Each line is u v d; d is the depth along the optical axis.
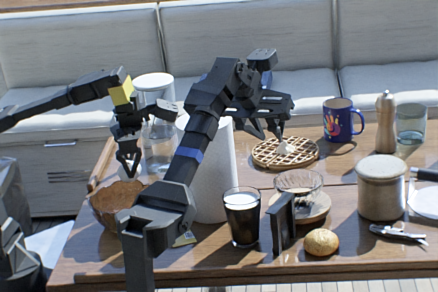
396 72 3.272
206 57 3.424
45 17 3.374
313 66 3.416
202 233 1.733
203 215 1.761
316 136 2.142
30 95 3.433
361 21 3.292
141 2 3.500
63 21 3.361
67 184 3.227
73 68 3.479
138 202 1.259
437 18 3.271
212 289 2.199
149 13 3.328
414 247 1.608
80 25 3.364
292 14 3.293
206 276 1.575
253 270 1.562
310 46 3.365
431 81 3.147
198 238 1.716
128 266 1.201
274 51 1.444
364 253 1.605
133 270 1.197
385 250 1.608
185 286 1.588
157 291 2.793
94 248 1.720
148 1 3.496
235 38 3.362
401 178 1.677
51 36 3.399
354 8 3.262
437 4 3.237
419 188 1.823
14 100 3.391
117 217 1.196
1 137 3.135
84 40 3.401
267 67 1.431
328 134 2.094
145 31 3.364
